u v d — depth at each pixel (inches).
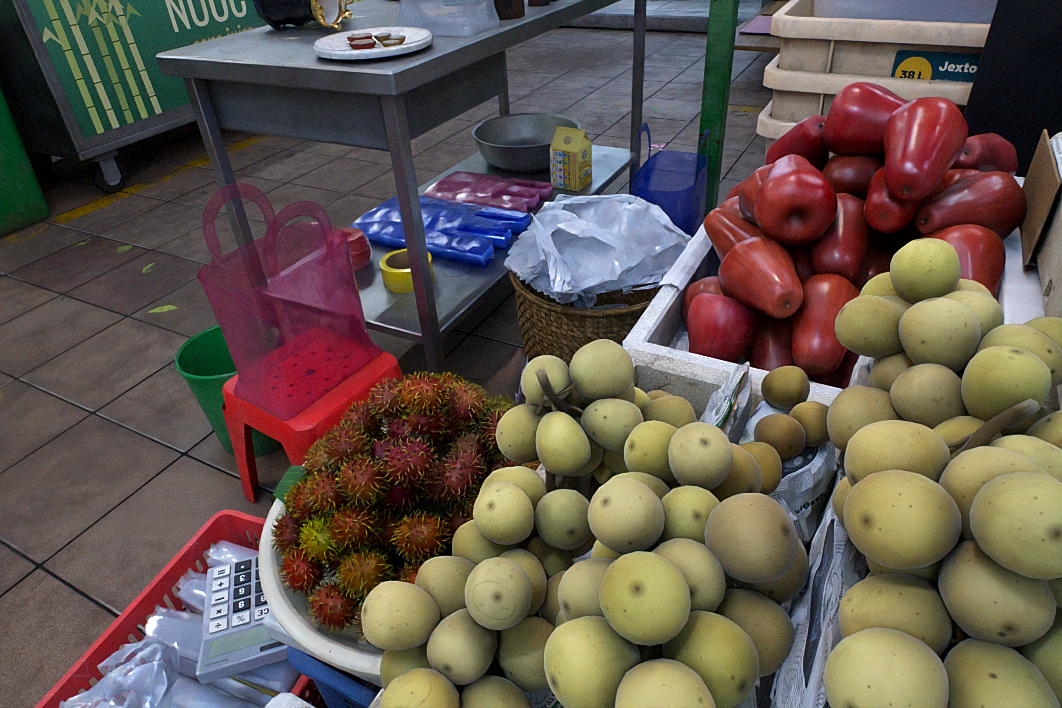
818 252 23.80
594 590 10.69
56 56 87.30
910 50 34.47
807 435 17.86
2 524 47.85
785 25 36.04
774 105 39.34
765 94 126.35
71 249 85.67
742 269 23.59
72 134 91.33
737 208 29.23
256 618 33.35
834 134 25.11
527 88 138.29
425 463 24.97
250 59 40.87
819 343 21.98
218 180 49.36
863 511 8.92
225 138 121.05
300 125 44.39
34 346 67.13
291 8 46.75
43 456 53.60
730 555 10.61
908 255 13.94
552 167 67.90
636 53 70.48
